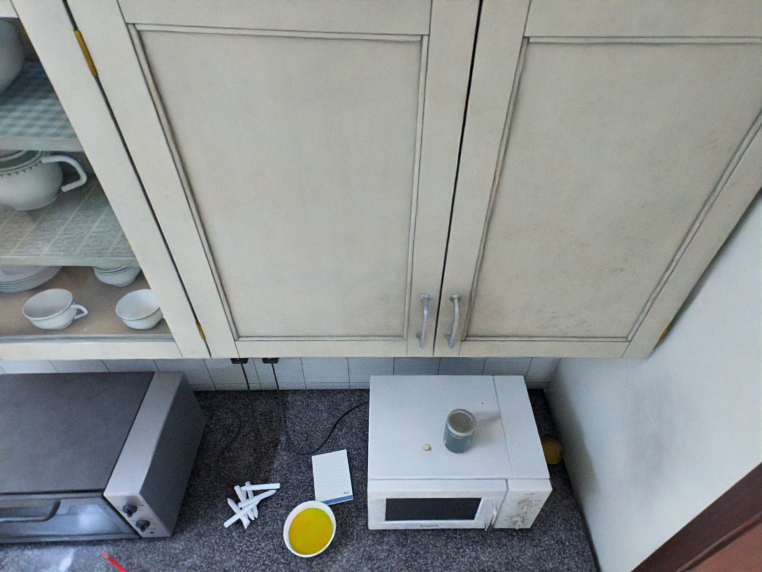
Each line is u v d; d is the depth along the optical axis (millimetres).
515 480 1200
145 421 1256
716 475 882
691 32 595
